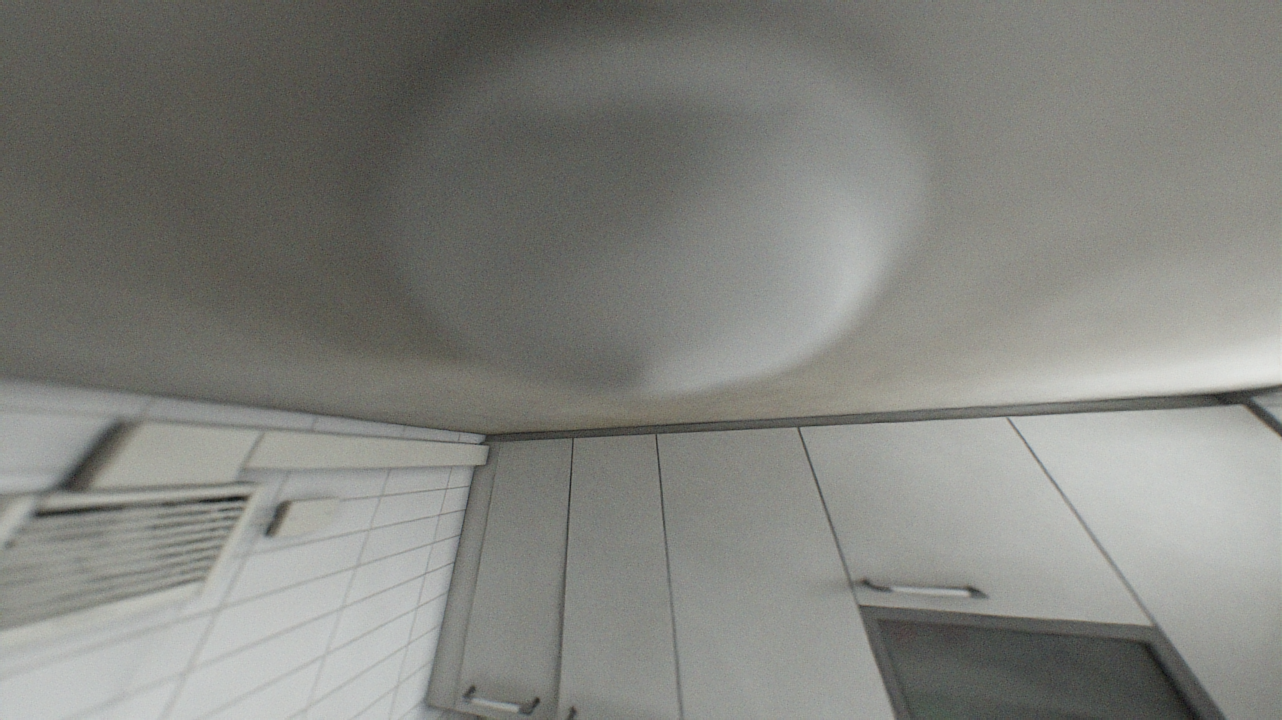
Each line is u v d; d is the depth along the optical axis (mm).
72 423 371
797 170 85
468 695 696
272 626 507
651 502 812
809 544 685
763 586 670
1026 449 667
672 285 104
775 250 95
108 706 365
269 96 91
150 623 401
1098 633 525
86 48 80
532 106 78
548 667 699
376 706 634
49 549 321
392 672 673
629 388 218
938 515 652
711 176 80
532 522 870
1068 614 543
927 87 93
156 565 380
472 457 943
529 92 75
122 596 366
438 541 838
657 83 74
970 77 91
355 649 614
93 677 360
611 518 818
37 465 348
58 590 322
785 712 574
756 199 84
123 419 405
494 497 937
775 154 82
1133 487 598
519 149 84
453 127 82
